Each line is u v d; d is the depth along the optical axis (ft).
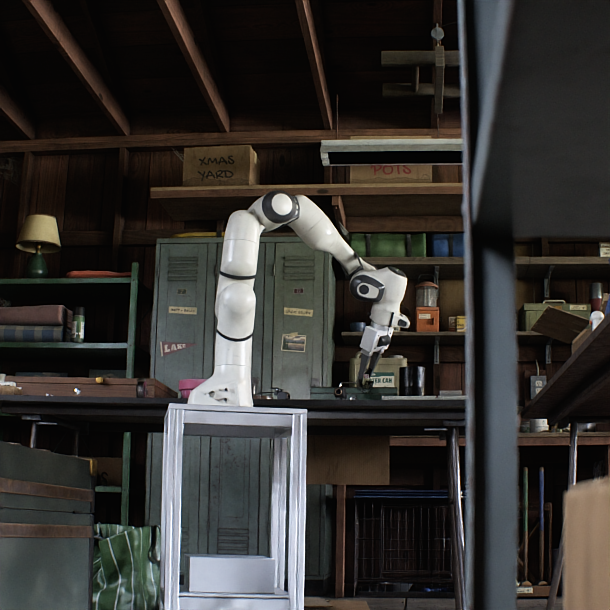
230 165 18.121
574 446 10.985
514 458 2.113
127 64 19.497
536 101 1.494
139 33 18.784
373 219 19.387
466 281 2.151
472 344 2.076
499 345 2.165
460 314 18.421
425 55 14.749
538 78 1.415
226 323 10.357
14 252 20.434
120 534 11.320
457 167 19.887
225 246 10.664
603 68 1.372
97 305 20.022
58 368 19.416
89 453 19.437
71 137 20.748
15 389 11.427
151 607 11.373
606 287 19.123
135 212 20.342
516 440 2.121
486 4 2.327
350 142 16.602
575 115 1.539
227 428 10.942
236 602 9.380
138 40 18.940
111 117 19.452
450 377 19.077
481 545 2.083
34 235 18.957
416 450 18.436
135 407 11.216
